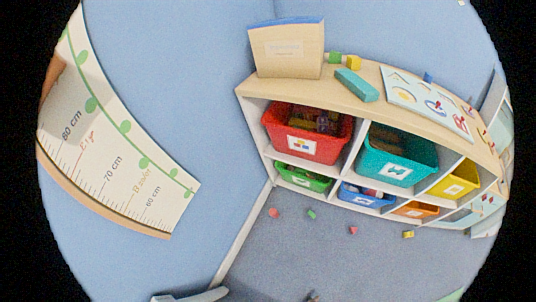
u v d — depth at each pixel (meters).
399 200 0.411
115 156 0.125
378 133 0.477
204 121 0.301
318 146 0.400
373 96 0.223
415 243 0.407
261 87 0.317
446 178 0.207
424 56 0.243
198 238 0.345
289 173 0.605
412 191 0.332
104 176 0.106
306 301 0.393
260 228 0.671
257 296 0.436
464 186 0.161
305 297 0.409
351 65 0.316
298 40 0.244
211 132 0.329
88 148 0.077
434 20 0.125
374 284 0.361
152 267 0.181
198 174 0.318
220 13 0.226
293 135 0.410
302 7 0.345
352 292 0.371
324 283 0.441
